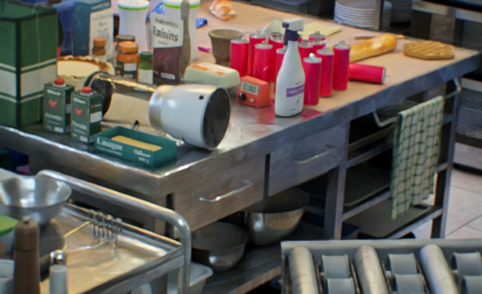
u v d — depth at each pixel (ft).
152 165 10.726
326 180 14.294
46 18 11.462
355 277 10.326
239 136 11.588
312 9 21.342
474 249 10.714
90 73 12.529
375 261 10.365
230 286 12.114
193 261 12.201
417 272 10.518
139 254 9.082
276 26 13.552
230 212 11.598
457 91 14.433
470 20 18.910
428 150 14.154
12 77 11.348
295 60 12.094
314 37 13.266
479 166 19.580
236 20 15.611
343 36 15.161
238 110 12.299
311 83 12.438
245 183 11.606
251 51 13.187
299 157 12.321
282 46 13.028
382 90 13.185
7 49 11.332
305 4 21.115
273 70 13.139
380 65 14.058
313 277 10.132
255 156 11.591
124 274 8.665
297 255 10.470
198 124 10.932
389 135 14.080
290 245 10.700
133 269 8.731
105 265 8.881
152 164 10.724
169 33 12.962
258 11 16.107
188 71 12.735
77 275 8.709
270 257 12.781
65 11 13.598
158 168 10.712
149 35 14.044
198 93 11.008
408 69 13.967
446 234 17.602
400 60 14.296
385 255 10.709
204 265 12.177
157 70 13.130
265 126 11.892
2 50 11.377
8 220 8.969
